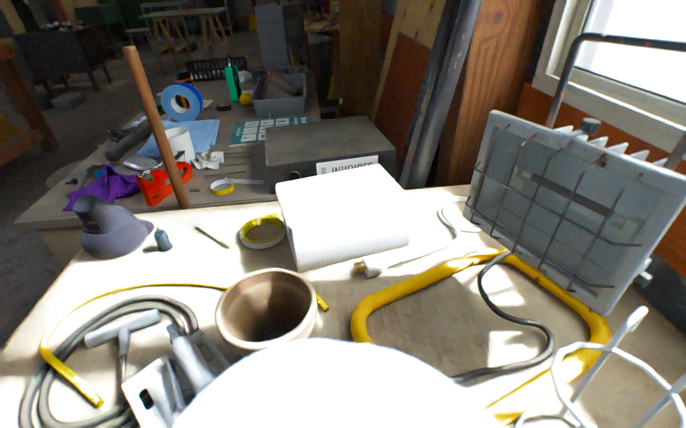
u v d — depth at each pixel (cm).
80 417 38.9
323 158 80.9
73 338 47.0
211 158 98.6
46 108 394.8
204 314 50.0
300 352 13.0
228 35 839.1
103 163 95.2
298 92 148.7
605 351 29.1
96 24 606.8
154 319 48.1
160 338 47.0
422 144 73.1
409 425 10.7
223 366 39.6
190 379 36.5
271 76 140.9
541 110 71.3
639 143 50.5
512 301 49.0
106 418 38.0
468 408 11.0
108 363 44.3
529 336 44.3
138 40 772.5
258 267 57.5
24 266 172.8
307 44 214.6
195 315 49.1
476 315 47.4
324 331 46.6
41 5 720.8
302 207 54.6
